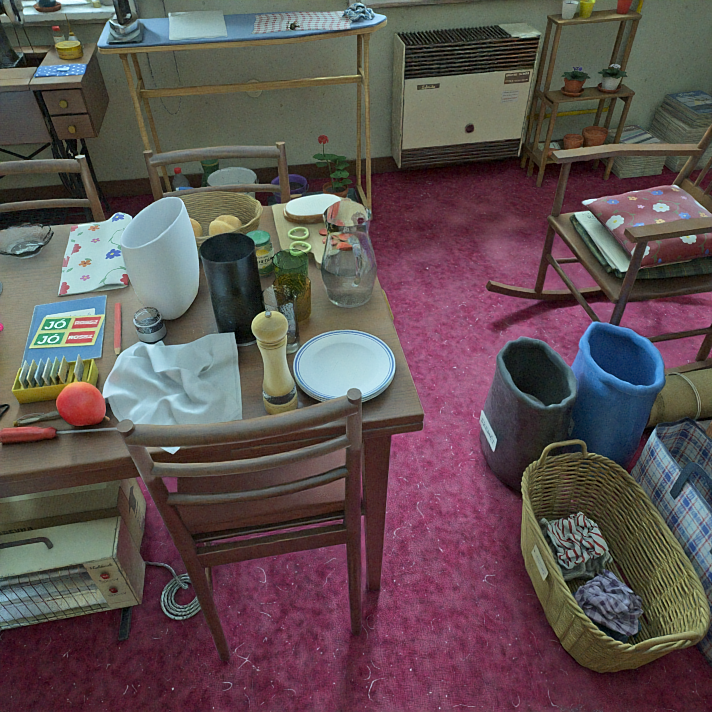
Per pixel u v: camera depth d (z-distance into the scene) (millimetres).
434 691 1439
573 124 3420
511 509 1795
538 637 1526
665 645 1268
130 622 1564
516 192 3209
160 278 1163
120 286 1356
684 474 1445
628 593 1460
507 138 3140
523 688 1442
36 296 1334
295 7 2789
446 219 3020
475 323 2425
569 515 1749
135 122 3003
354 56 2973
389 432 1086
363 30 2499
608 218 1990
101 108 2591
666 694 1432
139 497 1751
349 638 1529
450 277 2658
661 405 1913
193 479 1313
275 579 1645
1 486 1096
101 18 2609
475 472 1893
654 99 3408
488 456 1850
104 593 1484
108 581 1452
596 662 1405
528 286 2601
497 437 1756
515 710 1409
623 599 1467
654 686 1445
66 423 1063
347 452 1048
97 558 1386
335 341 1176
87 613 1533
